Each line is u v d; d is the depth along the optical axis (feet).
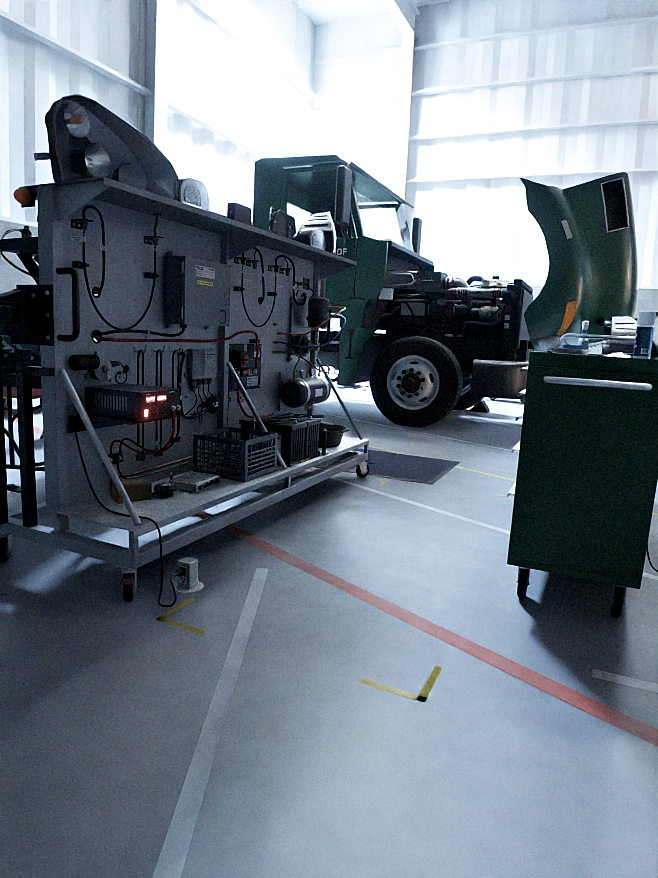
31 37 29.274
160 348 8.946
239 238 9.888
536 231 50.018
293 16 51.574
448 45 50.606
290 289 12.360
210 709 5.006
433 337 23.324
